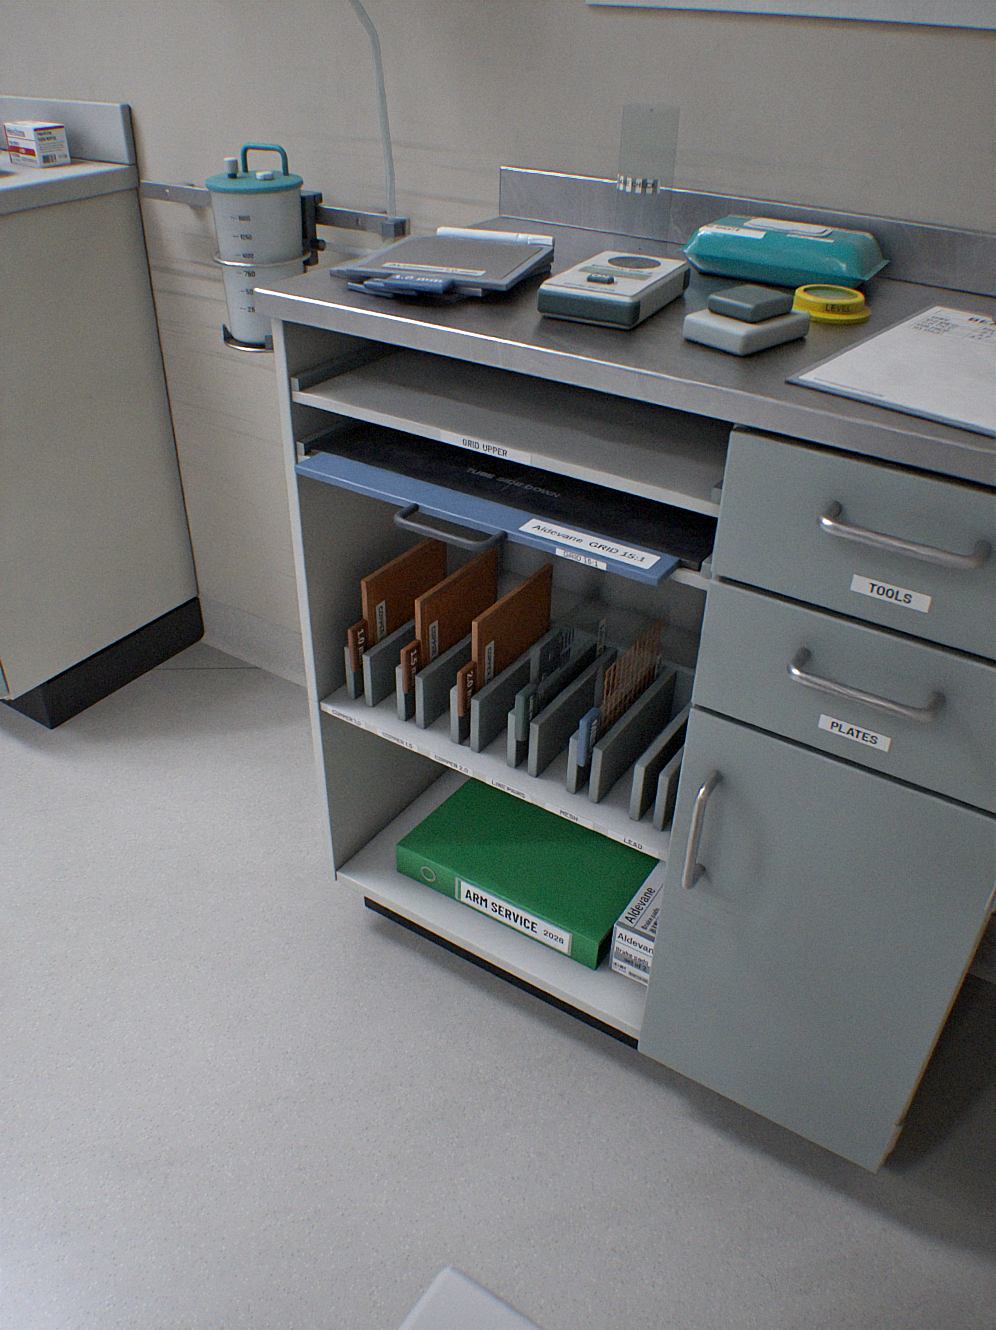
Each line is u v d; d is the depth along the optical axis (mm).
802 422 765
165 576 1993
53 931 1488
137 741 1854
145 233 1701
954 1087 1303
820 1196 1183
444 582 1214
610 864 1411
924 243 1055
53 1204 1154
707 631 901
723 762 959
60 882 1568
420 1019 1380
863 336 912
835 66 1043
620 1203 1175
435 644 1234
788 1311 1076
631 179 1092
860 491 768
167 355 1811
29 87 1691
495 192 1322
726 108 1121
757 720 916
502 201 1296
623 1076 1314
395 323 928
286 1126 1246
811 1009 1044
